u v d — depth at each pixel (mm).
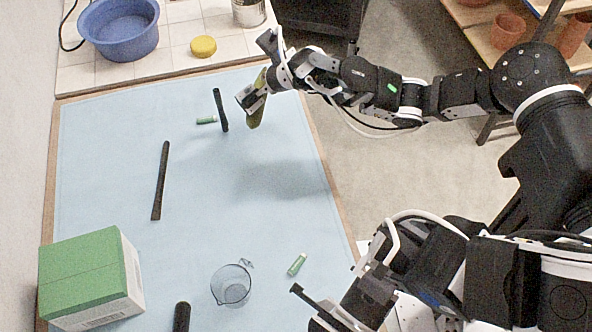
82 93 1103
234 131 1002
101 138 1001
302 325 756
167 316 769
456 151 2005
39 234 866
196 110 1041
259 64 1128
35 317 774
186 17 1245
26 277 782
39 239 861
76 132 1013
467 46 2406
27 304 764
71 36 1211
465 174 1934
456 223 452
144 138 997
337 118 2131
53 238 860
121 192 916
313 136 991
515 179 1913
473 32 1910
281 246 840
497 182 1906
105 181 933
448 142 2035
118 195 912
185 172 939
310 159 955
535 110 585
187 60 1143
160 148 980
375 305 497
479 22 1948
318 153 964
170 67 1129
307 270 812
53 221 882
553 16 1406
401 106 786
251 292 791
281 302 779
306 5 2328
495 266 376
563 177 510
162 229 866
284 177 929
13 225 777
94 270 694
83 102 1066
